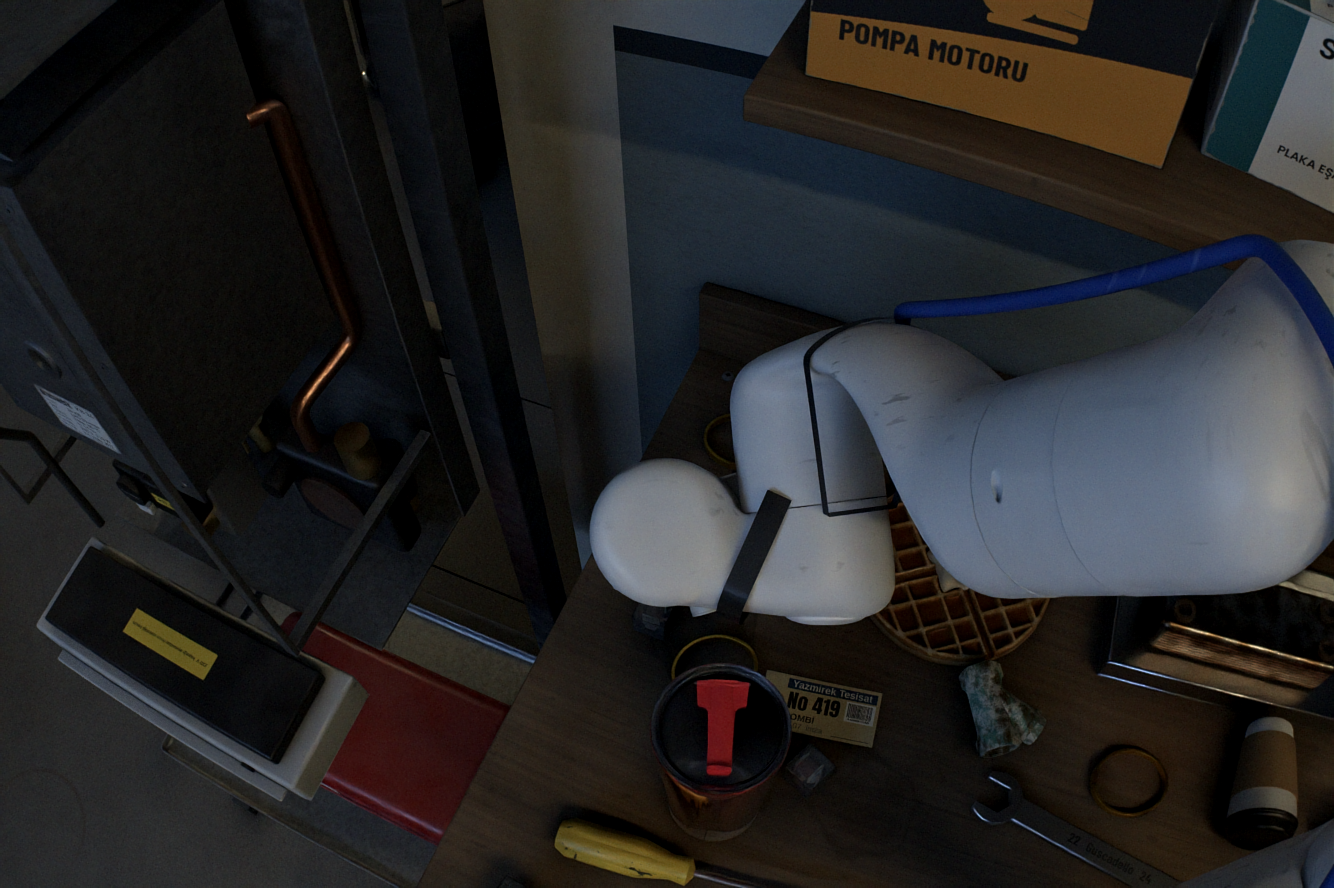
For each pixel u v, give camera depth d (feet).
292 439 3.011
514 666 4.684
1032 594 1.140
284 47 2.074
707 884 2.309
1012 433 1.066
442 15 2.029
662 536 1.600
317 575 3.308
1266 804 2.114
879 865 2.316
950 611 2.680
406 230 7.903
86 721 5.477
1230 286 0.959
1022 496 1.036
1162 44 1.359
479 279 2.636
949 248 2.615
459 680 4.645
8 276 1.895
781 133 2.550
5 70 1.246
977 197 2.442
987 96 1.578
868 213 2.643
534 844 2.380
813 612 1.592
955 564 1.184
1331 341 0.780
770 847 2.360
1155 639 2.560
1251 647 2.429
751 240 2.906
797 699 2.584
